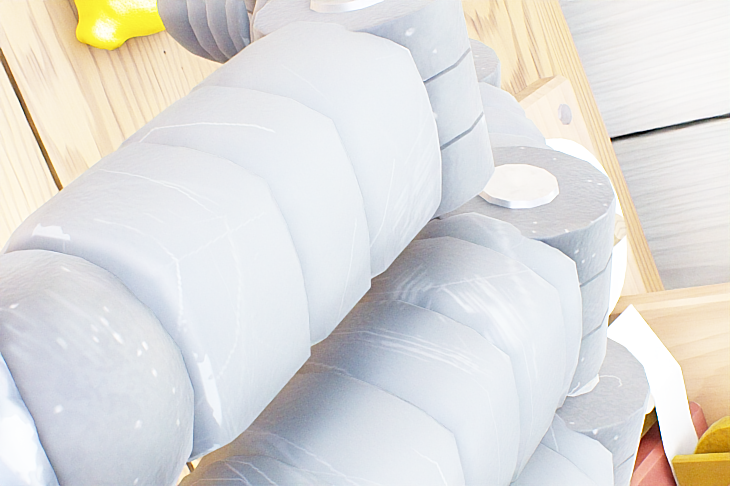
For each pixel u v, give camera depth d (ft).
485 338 0.313
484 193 0.358
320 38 0.283
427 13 0.290
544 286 0.330
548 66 2.420
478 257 0.331
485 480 0.302
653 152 2.576
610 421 0.393
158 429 0.214
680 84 2.480
